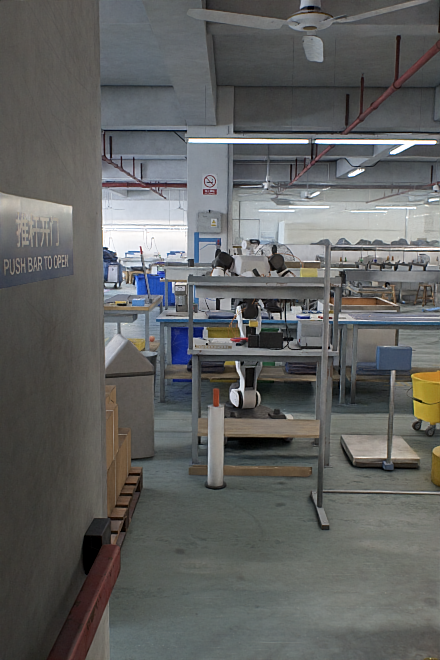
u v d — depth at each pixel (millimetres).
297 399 6274
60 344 907
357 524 3516
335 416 5679
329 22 3497
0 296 686
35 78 785
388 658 2388
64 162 912
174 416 5630
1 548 700
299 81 8099
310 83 8197
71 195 950
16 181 727
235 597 2786
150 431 4509
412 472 4317
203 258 8672
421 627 2582
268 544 3274
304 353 4278
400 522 3546
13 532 736
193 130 8435
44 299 833
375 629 2565
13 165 717
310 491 3973
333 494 3929
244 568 3033
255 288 4421
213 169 8502
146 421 4489
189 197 8560
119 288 20202
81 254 1011
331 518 3589
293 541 3310
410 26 4714
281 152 11947
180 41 4865
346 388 6763
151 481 4112
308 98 8383
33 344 793
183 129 8731
